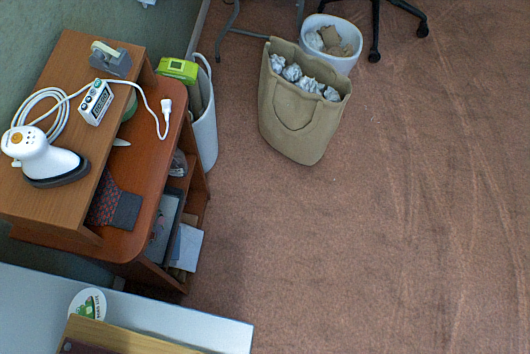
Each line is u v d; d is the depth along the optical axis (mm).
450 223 1605
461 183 1691
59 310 550
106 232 730
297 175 1640
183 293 1353
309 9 2065
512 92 1937
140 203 752
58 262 937
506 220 1633
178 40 1618
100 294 563
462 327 1431
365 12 2091
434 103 1866
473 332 1427
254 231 1521
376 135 1760
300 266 1477
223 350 546
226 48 1903
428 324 1426
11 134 545
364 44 1991
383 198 1628
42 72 728
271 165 1650
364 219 1581
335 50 1378
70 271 1003
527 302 1492
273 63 1353
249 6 2038
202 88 1400
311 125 1377
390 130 1778
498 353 1403
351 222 1571
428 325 1424
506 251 1573
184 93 879
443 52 2014
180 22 1607
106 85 679
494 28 2122
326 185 1632
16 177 636
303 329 1382
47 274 569
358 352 1365
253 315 1388
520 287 1514
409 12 1938
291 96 1338
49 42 770
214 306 1390
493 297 1489
